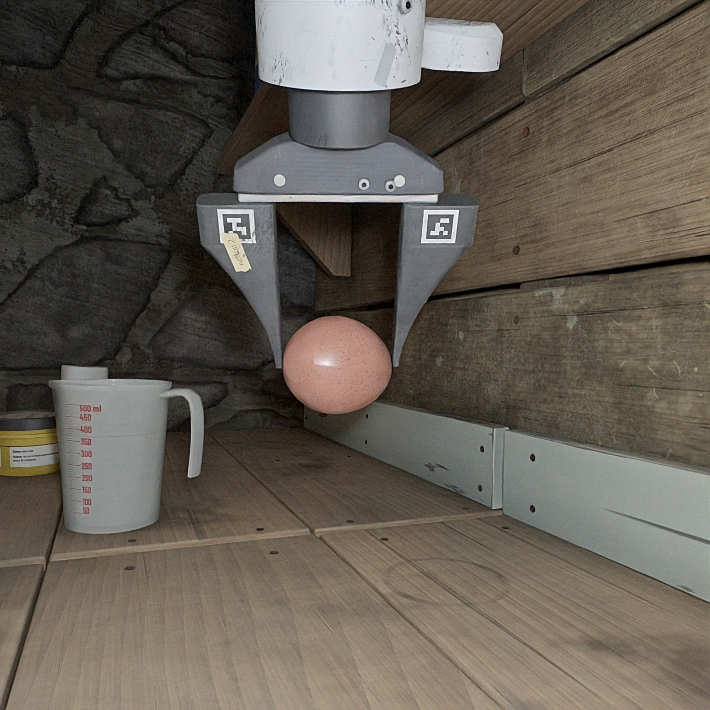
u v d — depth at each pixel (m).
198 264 1.120
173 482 0.667
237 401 1.152
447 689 0.270
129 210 1.058
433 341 0.737
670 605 0.365
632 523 0.421
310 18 0.236
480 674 0.284
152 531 0.491
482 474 0.590
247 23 1.132
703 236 0.403
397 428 0.766
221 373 1.136
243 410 1.145
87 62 1.042
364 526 0.522
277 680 0.275
